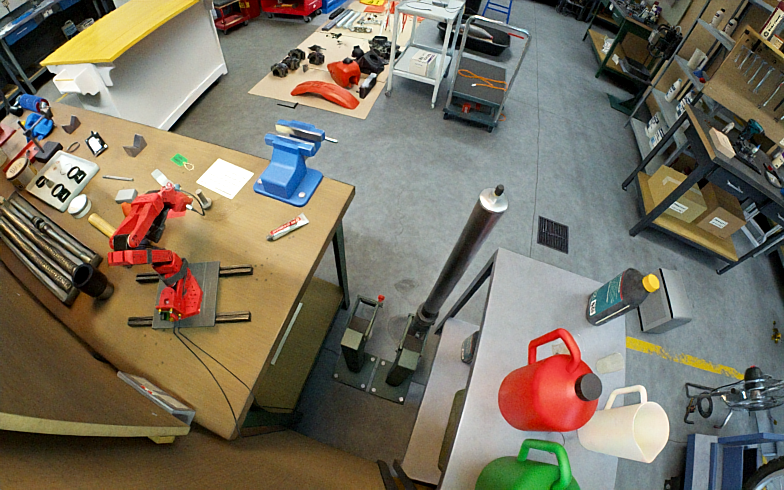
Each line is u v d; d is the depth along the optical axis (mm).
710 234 1868
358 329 1010
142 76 1687
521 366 691
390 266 1747
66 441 204
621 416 493
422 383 1429
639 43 3335
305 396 1346
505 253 855
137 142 868
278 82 2603
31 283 596
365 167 2121
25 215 677
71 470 170
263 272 708
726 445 1068
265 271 710
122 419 282
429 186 2081
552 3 5168
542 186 2196
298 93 2457
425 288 1696
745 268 2011
